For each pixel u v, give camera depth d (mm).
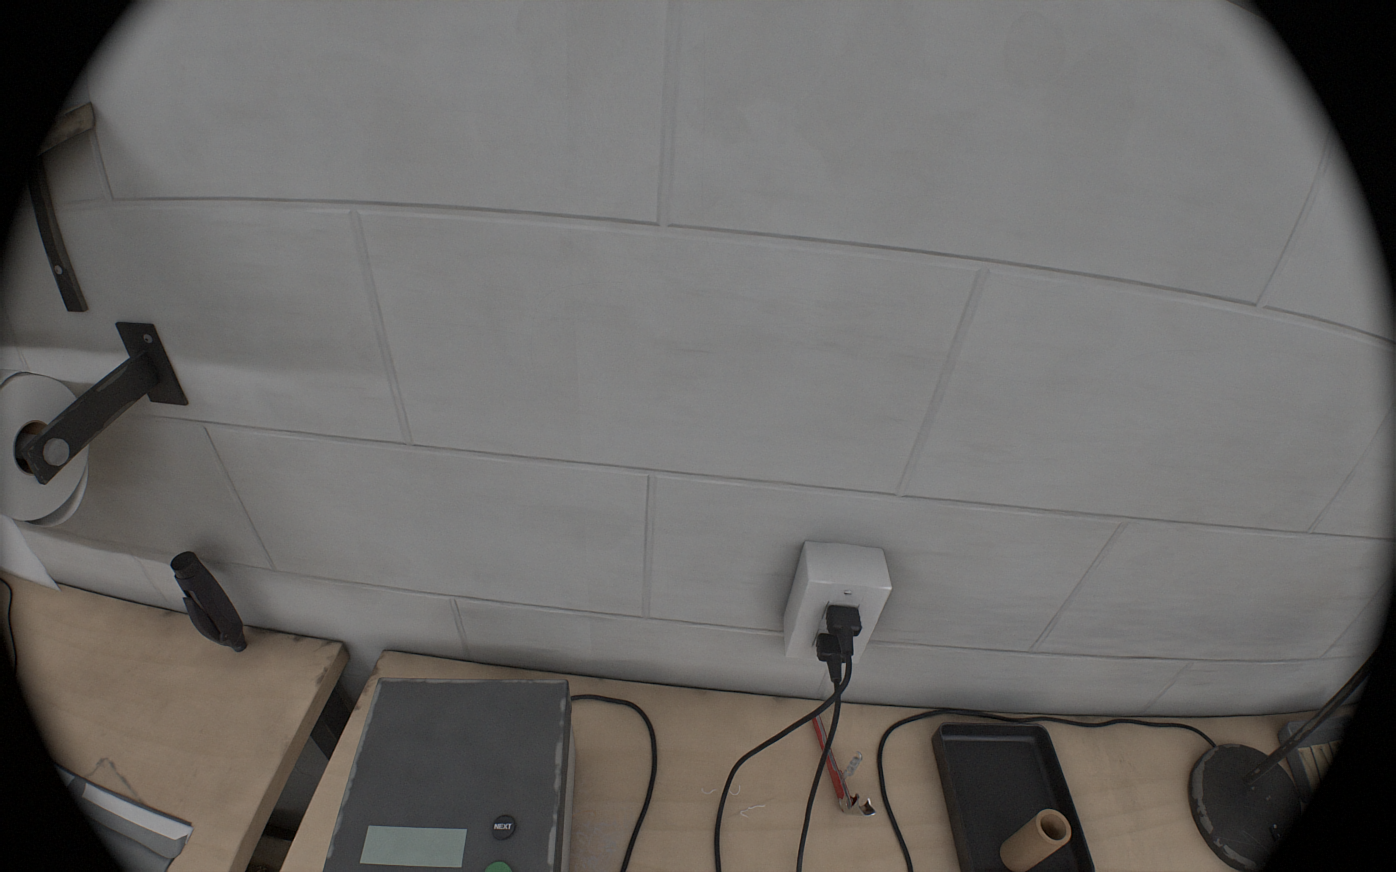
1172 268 366
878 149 342
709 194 365
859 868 553
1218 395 419
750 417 464
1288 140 306
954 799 584
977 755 647
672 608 616
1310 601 555
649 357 438
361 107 344
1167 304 381
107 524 617
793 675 676
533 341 436
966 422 452
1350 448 435
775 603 599
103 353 469
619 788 601
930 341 414
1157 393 423
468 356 448
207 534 607
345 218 388
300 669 668
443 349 446
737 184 360
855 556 530
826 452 479
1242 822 556
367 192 376
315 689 651
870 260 382
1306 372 399
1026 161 337
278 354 458
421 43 321
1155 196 340
